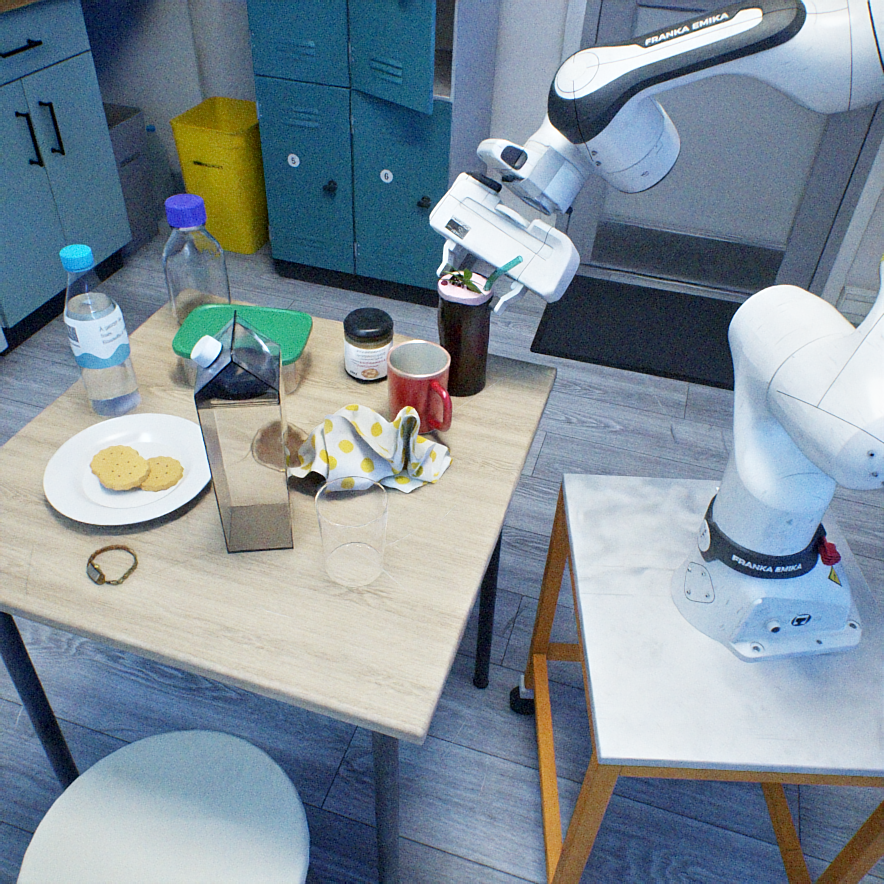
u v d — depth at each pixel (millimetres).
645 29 2429
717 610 945
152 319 1199
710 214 2705
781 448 845
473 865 1339
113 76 2973
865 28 743
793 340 774
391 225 2490
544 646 1406
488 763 1476
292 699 741
